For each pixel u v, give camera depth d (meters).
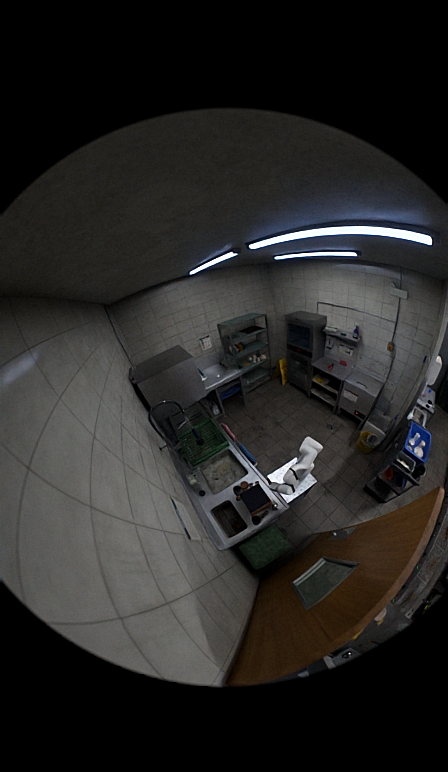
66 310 0.517
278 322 3.636
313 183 0.119
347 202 0.157
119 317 2.069
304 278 2.342
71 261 0.238
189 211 0.276
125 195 0.105
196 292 2.515
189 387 1.850
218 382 2.902
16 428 0.143
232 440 2.062
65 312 0.504
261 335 3.740
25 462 0.138
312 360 2.809
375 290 1.401
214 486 1.594
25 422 0.177
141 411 1.464
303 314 2.635
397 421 1.660
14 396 0.156
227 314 3.043
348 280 1.681
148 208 0.192
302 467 1.042
